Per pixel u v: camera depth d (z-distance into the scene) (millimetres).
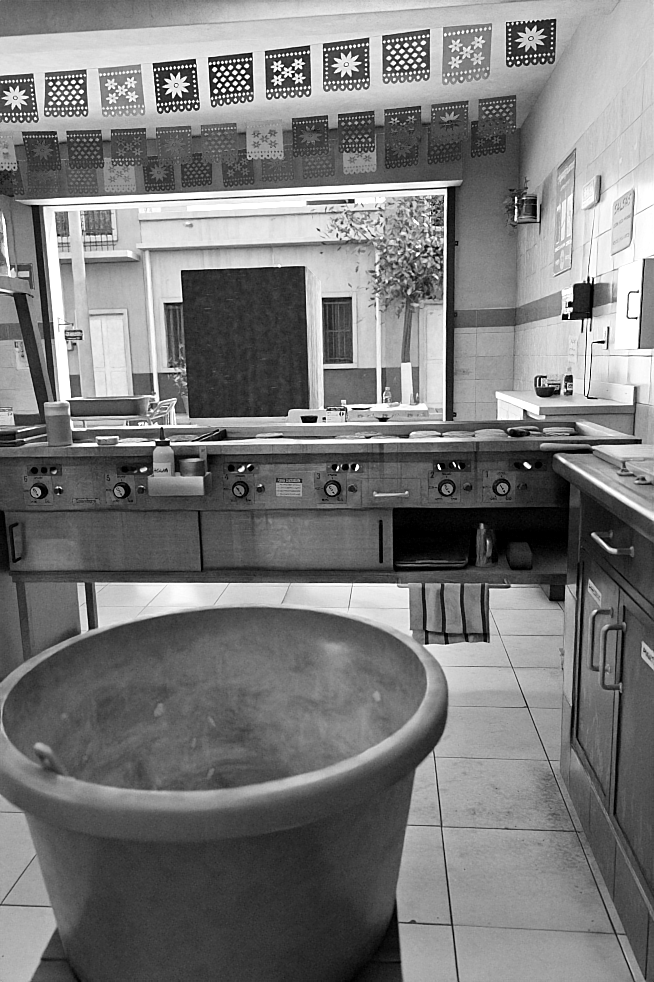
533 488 2055
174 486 2020
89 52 4516
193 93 4287
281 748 1260
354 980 905
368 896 872
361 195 6554
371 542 2166
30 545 2249
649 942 1369
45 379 2586
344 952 866
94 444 2153
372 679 1156
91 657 1148
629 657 1487
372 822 833
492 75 5046
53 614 2638
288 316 5407
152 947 794
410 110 5242
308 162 5897
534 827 1852
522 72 5009
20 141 6282
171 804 707
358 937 880
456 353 6622
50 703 1062
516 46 3969
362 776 757
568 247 4521
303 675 1243
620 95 3509
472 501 2077
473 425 2521
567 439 1987
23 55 4542
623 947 1479
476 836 1822
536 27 3952
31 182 6162
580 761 1868
